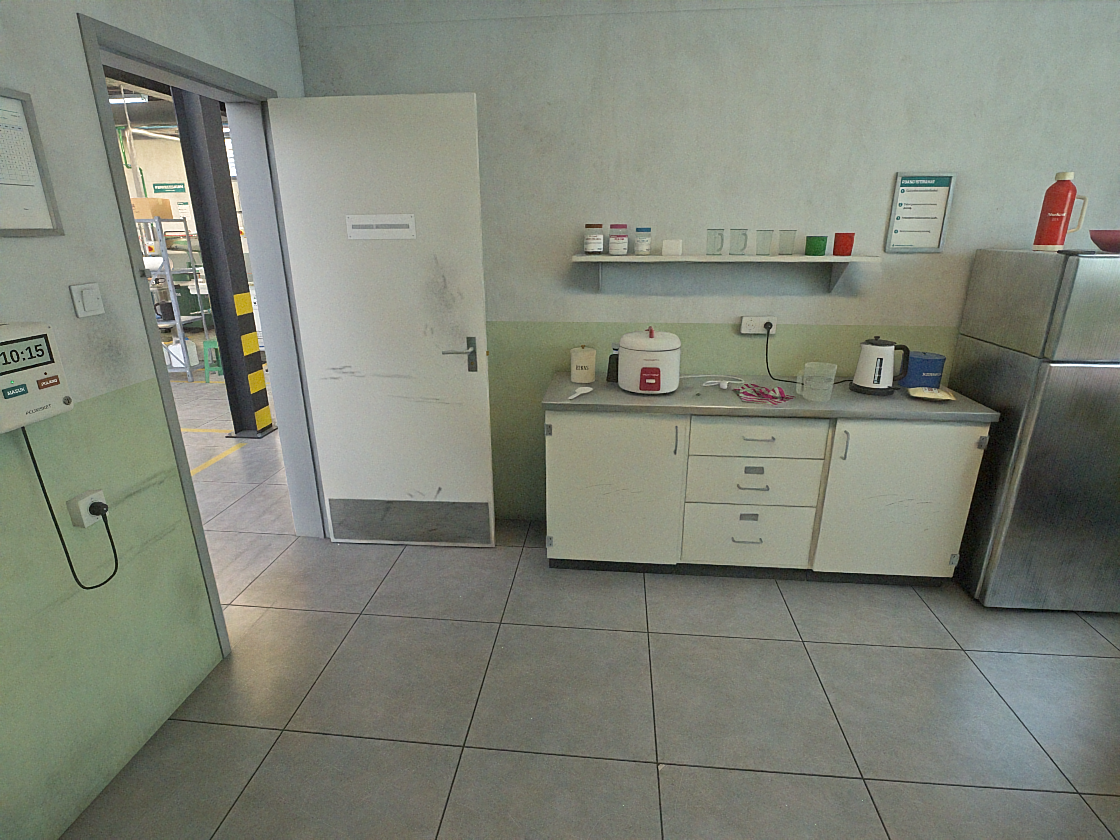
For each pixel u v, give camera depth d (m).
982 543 2.376
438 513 2.856
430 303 2.527
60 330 1.485
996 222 2.484
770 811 1.575
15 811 1.388
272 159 2.434
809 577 2.605
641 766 1.714
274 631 2.306
